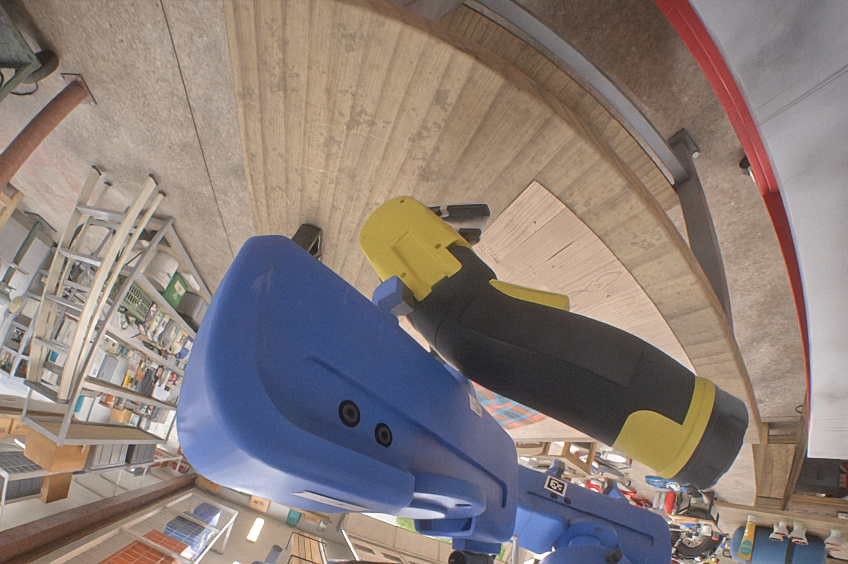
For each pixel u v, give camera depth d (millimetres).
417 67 94
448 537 143
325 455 60
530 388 101
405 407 98
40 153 759
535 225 185
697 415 54
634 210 118
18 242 1581
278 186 246
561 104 92
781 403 580
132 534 1686
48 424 1501
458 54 79
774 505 406
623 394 73
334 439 65
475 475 134
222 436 53
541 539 228
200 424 58
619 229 140
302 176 225
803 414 354
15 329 2031
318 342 76
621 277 179
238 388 52
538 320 94
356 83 116
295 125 163
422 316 136
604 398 78
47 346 1167
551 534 219
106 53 341
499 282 119
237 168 971
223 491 5652
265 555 3926
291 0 61
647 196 110
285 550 4462
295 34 83
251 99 138
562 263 207
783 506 455
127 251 1238
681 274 133
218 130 746
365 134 161
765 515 439
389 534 6176
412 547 6212
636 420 70
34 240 1762
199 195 1201
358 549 4896
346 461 64
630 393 71
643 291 175
